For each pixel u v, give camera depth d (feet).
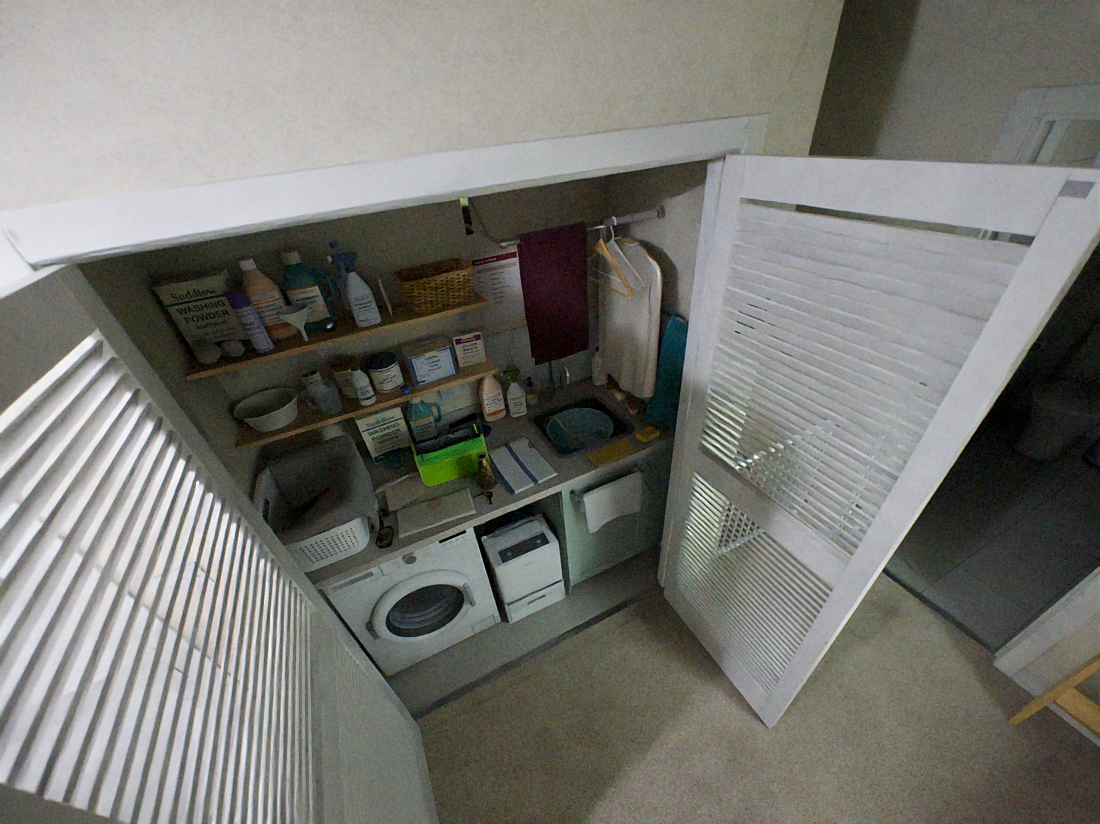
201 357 4.388
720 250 3.769
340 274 4.645
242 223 2.272
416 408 6.139
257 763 2.168
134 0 1.760
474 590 6.356
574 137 2.788
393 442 6.239
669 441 6.184
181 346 4.533
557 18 2.446
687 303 5.362
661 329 6.024
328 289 5.232
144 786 1.475
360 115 2.291
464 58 2.357
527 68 2.512
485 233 5.000
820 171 2.795
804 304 3.249
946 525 7.970
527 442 6.345
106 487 1.846
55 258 2.034
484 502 5.460
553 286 5.018
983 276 2.280
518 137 2.685
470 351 6.000
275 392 5.491
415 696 6.370
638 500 6.288
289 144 2.225
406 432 6.261
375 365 5.399
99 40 1.774
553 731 5.851
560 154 2.804
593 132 2.868
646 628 6.908
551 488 5.578
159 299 4.406
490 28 2.337
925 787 5.015
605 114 2.841
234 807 1.874
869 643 6.403
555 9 2.419
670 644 6.667
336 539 4.663
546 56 2.522
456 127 2.512
